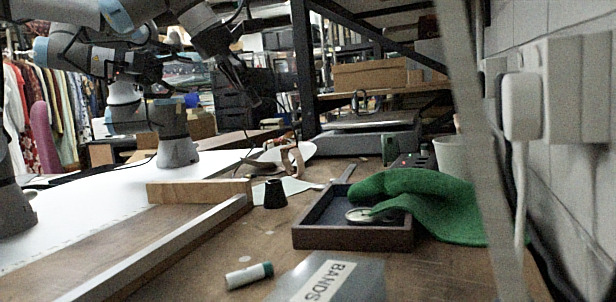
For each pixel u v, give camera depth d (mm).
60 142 5025
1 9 659
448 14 158
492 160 161
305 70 1446
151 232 550
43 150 3018
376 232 437
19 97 4445
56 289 411
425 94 3101
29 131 4609
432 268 395
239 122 3374
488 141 161
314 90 1473
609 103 274
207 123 3120
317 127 1487
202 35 717
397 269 399
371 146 963
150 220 605
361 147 971
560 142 286
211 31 718
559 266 436
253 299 370
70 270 453
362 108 5180
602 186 296
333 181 742
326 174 839
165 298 390
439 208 536
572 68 277
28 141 4627
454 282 366
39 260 495
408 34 3245
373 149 963
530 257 401
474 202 505
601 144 293
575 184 359
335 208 588
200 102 4091
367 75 1620
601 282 316
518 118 299
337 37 5784
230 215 586
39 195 970
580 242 357
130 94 1142
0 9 659
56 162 2772
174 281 423
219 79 3378
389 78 1593
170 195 684
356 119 1072
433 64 1317
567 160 379
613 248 287
